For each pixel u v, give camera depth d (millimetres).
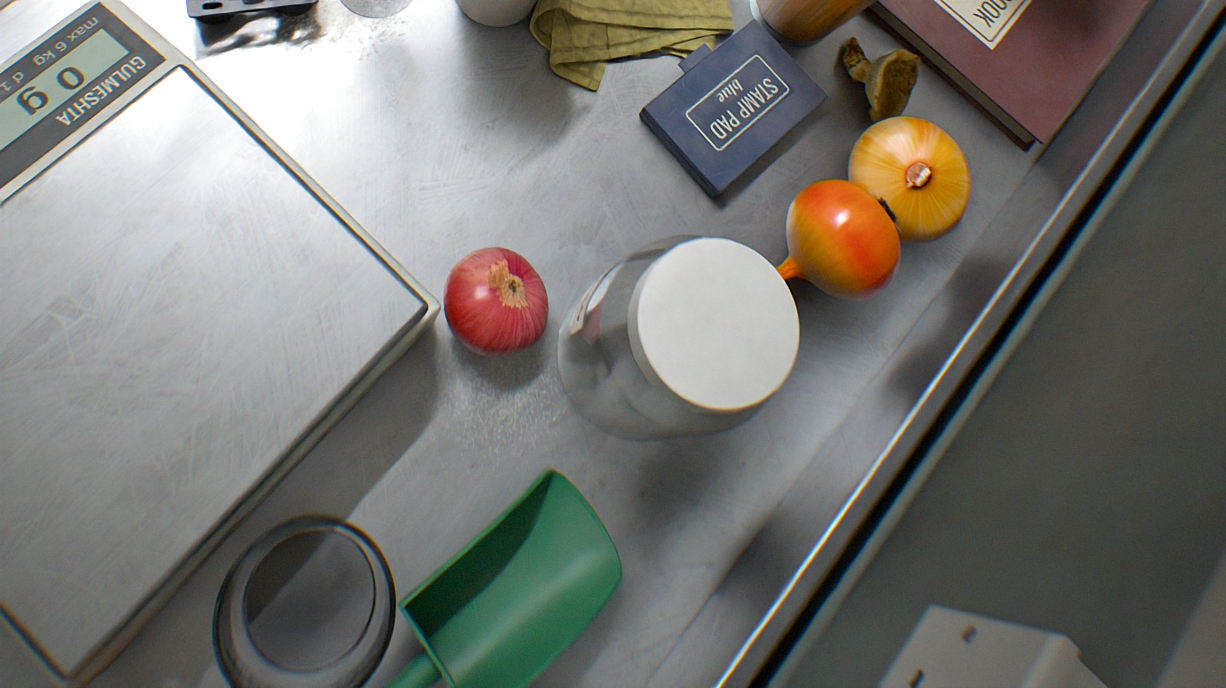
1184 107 718
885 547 560
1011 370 608
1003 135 781
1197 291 511
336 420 562
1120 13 822
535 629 579
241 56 695
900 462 577
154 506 505
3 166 586
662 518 626
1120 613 377
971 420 598
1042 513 467
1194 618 347
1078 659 344
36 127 601
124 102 608
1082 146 718
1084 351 555
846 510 561
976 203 753
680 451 643
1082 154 704
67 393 518
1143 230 615
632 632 597
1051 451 502
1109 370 519
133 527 500
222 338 542
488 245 674
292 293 558
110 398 521
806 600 539
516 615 587
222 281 554
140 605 489
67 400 517
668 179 716
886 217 662
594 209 697
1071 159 714
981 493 524
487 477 617
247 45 699
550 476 615
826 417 669
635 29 746
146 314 540
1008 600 436
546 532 608
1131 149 735
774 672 549
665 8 754
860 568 564
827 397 674
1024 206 716
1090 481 456
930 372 613
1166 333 503
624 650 593
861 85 776
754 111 731
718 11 765
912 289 716
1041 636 350
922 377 617
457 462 617
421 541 596
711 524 629
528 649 569
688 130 715
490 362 644
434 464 614
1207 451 409
